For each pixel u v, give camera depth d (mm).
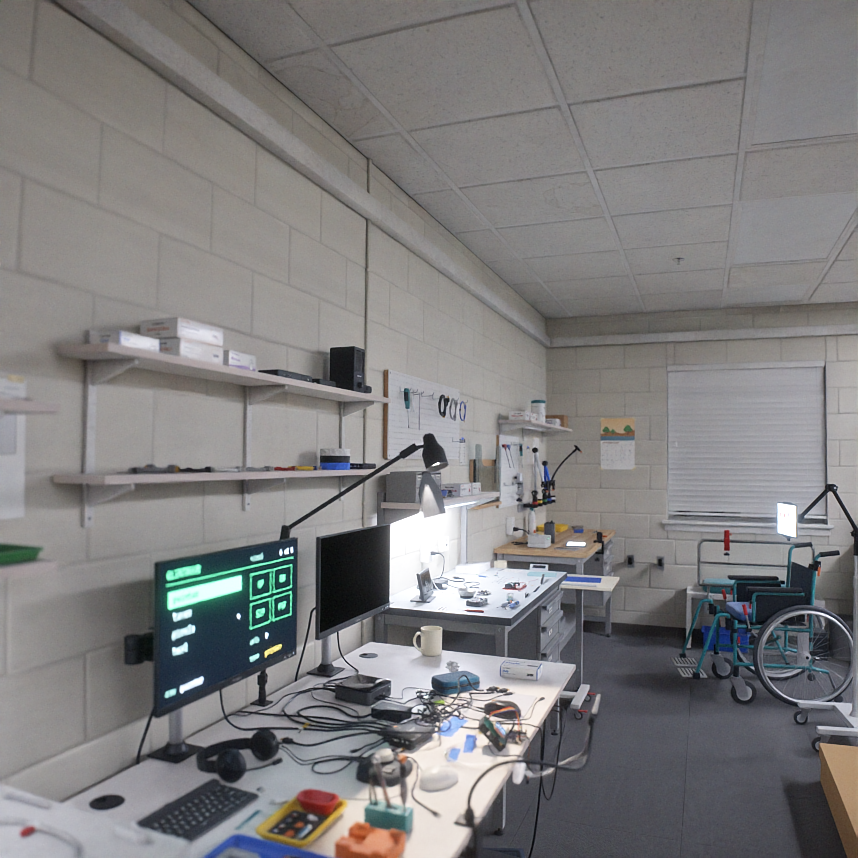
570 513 6056
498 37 2028
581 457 6041
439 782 1512
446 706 1962
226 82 1947
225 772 1504
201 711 1911
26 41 1399
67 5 1474
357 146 2788
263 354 2208
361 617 2290
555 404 6142
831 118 2468
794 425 5458
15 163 1385
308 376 2221
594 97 2377
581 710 3917
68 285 1518
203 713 1918
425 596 2940
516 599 3025
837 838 2593
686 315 5768
